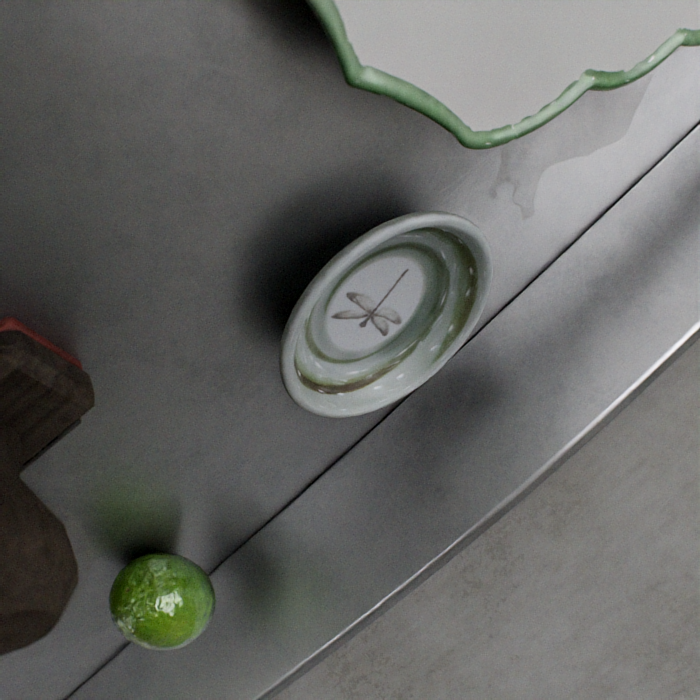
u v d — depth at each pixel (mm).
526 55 150
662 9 165
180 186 140
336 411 215
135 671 304
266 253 172
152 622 222
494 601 241
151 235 145
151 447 205
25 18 97
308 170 159
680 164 256
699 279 232
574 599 225
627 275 249
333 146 157
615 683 205
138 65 114
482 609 243
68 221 129
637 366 232
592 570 226
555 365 252
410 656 250
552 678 217
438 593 255
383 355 230
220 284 170
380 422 288
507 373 262
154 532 246
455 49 137
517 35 145
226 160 142
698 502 215
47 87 107
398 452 275
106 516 218
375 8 117
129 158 127
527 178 216
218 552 294
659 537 218
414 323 227
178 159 135
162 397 190
